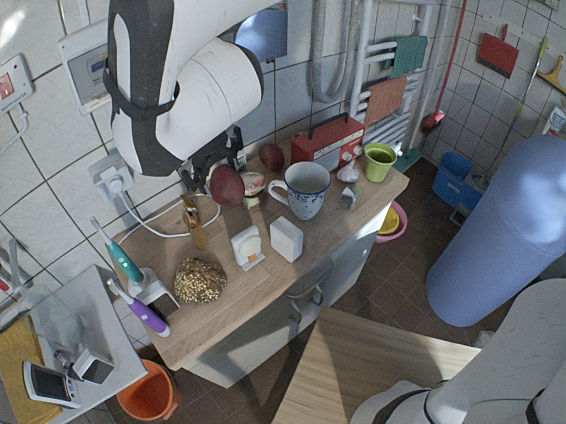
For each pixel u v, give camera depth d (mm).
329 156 751
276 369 1175
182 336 506
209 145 432
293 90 810
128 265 492
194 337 507
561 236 636
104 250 654
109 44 132
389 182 799
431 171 2084
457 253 1141
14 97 280
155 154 237
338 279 1058
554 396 56
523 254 779
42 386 318
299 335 1289
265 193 730
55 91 359
